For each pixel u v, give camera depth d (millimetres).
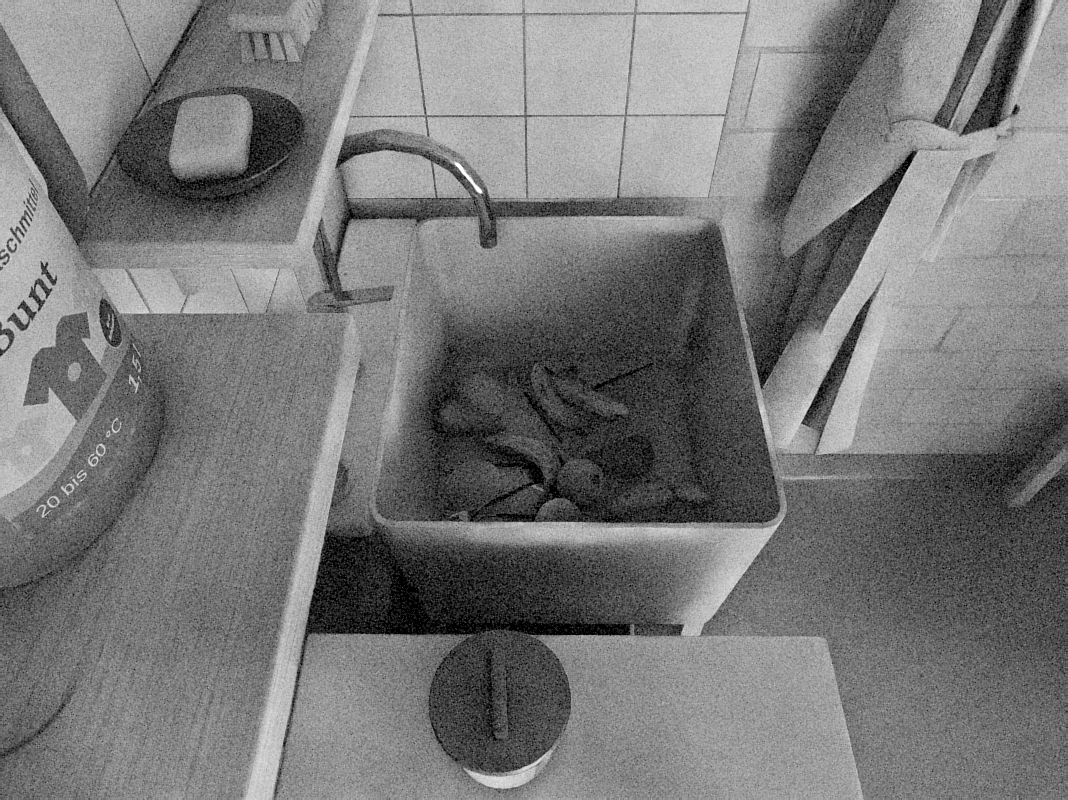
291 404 388
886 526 1831
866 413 1710
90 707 296
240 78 651
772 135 1162
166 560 335
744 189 1240
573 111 1134
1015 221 1287
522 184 1237
